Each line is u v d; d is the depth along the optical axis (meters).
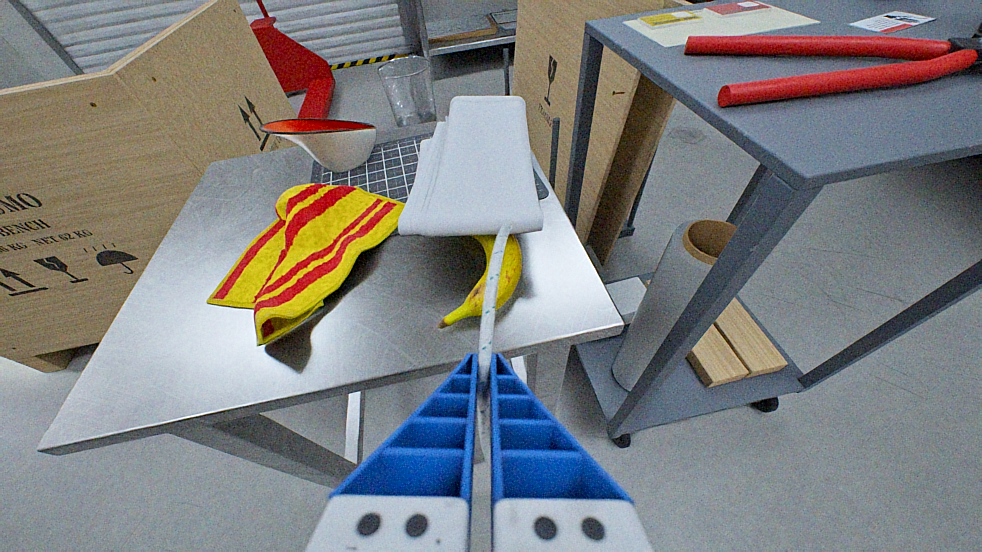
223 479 0.869
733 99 0.283
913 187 1.324
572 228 0.373
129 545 0.793
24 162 0.647
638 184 0.902
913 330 0.958
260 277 0.364
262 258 0.382
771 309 1.041
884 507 0.717
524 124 0.396
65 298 0.908
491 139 0.380
